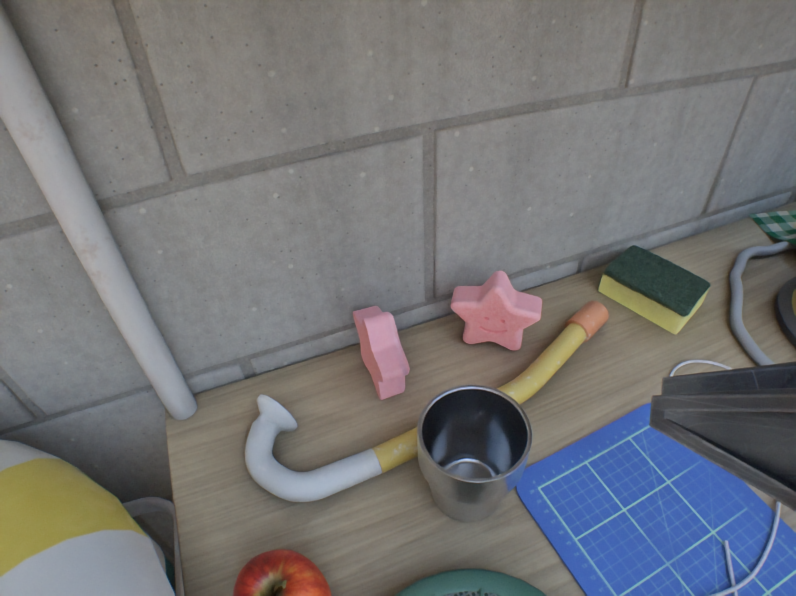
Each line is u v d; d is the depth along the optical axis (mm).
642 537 377
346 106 378
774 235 650
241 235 413
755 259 620
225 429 469
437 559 377
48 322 392
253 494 420
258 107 353
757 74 525
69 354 419
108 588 281
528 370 479
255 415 480
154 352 415
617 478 415
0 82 256
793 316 523
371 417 475
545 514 396
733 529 376
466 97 411
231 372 506
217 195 383
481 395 386
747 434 144
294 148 384
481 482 327
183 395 462
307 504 413
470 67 394
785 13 477
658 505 395
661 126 515
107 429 491
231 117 350
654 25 429
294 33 330
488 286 489
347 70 360
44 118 279
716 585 347
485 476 420
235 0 303
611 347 524
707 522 381
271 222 416
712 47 470
